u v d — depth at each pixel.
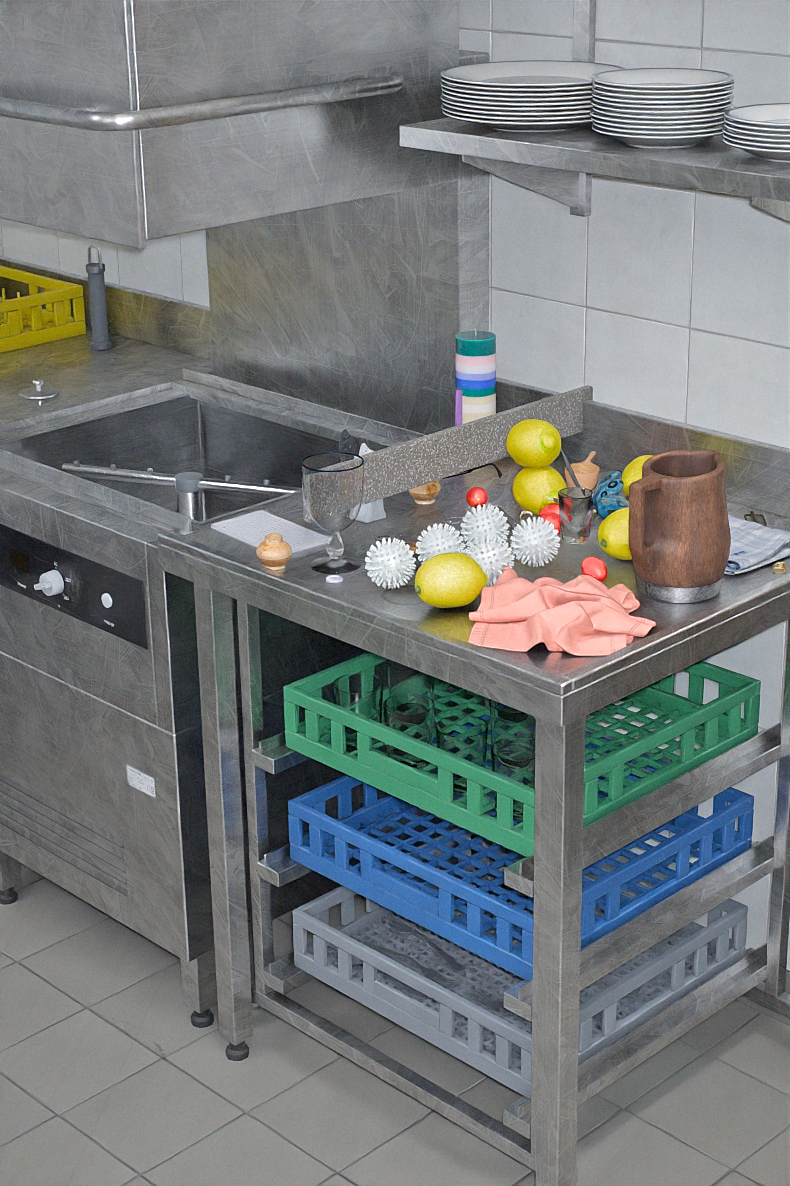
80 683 3.090
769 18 2.699
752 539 2.764
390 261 3.246
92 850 3.201
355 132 2.896
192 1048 3.148
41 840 3.316
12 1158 2.898
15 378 3.657
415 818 3.079
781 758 2.907
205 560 2.746
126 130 2.571
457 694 3.061
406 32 2.918
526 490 2.877
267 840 2.986
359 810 3.067
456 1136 2.929
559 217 3.065
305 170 2.845
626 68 2.817
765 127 2.451
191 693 2.944
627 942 2.755
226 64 2.695
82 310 3.939
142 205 2.654
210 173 2.723
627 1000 2.947
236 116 2.730
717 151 2.581
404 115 2.958
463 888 2.710
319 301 3.399
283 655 3.063
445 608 2.571
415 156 2.996
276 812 3.143
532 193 3.092
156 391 3.602
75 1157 2.897
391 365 3.313
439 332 3.209
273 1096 3.028
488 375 3.105
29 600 3.132
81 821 3.201
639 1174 2.843
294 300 3.446
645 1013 2.880
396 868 2.948
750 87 2.751
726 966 3.014
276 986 3.034
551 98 2.685
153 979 3.336
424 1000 2.943
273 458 3.499
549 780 2.407
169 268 3.808
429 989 2.827
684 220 2.894
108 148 2.659
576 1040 2.555
